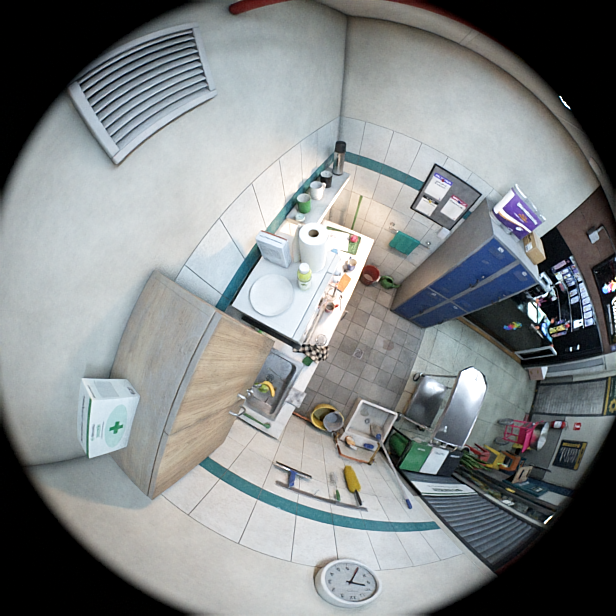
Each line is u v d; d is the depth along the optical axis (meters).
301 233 0.664
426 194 1.087
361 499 0.754
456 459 1.300
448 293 1.396
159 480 0.256
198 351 0.341
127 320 0.360
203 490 0.439
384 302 2.438
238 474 0.662
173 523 0.203
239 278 0.877
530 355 1.750
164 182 0.297
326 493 0.758
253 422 1.279
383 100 0.594
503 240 0.659
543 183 0.306
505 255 0.704
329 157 1.085
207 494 0.429
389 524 0.502
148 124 0.149
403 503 0.729
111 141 0.104
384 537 0.393
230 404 0.653
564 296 1.159
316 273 0.859
